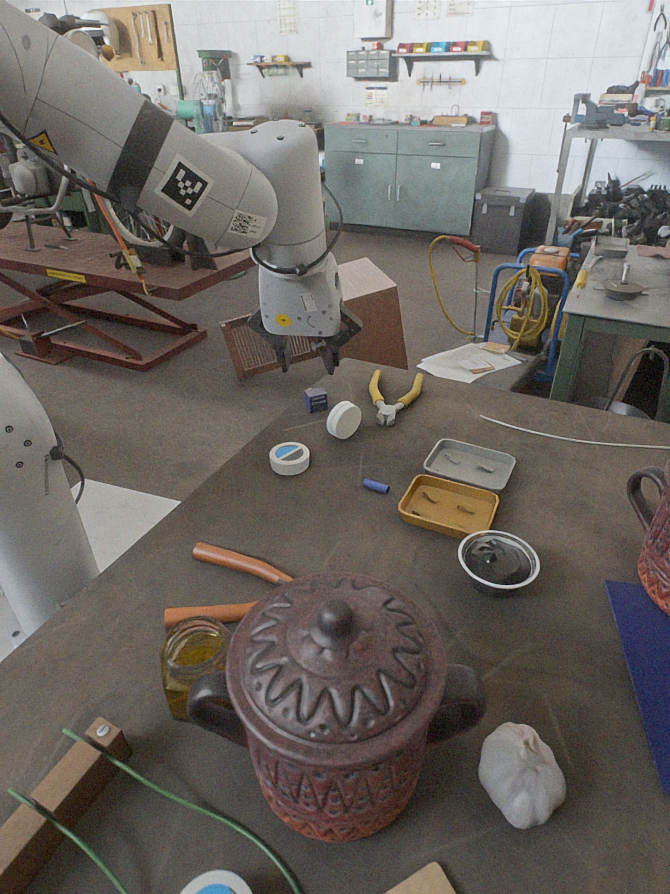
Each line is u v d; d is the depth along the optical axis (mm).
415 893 335
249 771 399
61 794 356
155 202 459
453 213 4717
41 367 2913
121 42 3837
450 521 614
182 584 546
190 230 488
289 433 772
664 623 495
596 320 1313
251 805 381
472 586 540
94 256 2853
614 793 384
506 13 4248
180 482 2080
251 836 363
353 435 766
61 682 459
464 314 3478
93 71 423
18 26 386
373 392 842
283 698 298
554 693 446
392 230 5101
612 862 351
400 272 4217
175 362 2945
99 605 526
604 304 1349
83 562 607
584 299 1380
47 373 2853
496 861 352
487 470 687
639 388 2650
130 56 3859
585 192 4600
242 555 557
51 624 508
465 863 351
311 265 619
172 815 376
